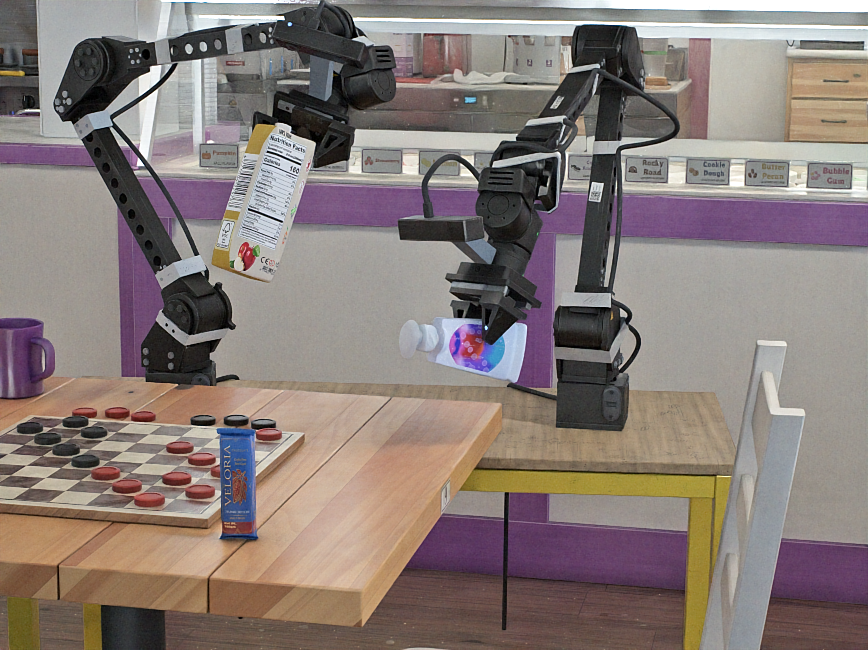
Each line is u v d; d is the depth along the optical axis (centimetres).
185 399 238.2
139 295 400.3
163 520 183.6
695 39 724.8
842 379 373.0
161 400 237.5
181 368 258.2
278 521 185.7
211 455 203.7
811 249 369.3
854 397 373.2
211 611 169.0
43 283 419.2
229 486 177.9
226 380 284.3
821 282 370.2
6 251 419.6
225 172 396.2
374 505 191.6
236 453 177.2
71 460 201.1
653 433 254.3
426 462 208.8
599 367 254.8
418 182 383.9
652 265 376.8
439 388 280.5
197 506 186.5
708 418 263.3
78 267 416.6
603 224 254.8
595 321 250.6
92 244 414.7
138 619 209.6
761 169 377.0
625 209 373.7
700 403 272.5
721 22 390.7
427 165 391.8
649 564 387.3
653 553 386.6
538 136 220.1
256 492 195.9
